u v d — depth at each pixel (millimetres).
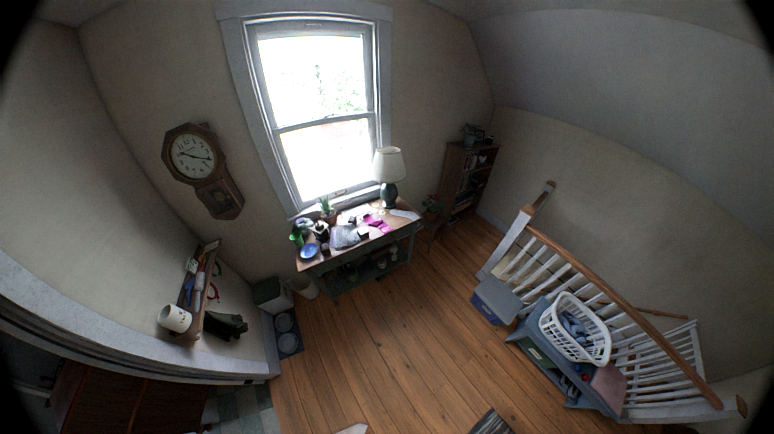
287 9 376
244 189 808
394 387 902
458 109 1361
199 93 397
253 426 518
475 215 2487
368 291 1561
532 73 862
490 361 985
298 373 920
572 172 1125
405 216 1249
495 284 1308
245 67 456
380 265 1518
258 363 744
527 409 622
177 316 334
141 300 239
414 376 964
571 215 1251
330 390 856
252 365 681
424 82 1026
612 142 702
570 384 586
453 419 688
